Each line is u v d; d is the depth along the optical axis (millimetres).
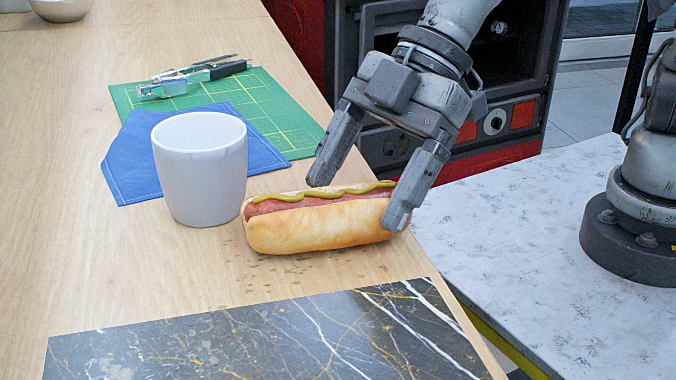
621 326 749
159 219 619
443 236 902
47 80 925
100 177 687
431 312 508
